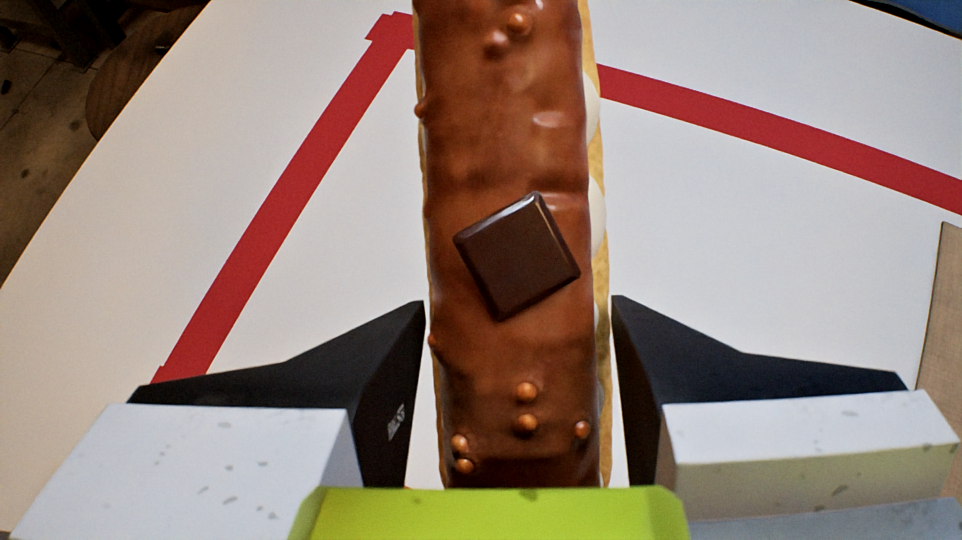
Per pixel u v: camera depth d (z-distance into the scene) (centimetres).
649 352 10.6
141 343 49.2
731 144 52.1
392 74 58.8
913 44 55.5
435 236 13.1
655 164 51.8
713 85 54.9
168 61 63.3
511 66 12.0
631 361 11.3
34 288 52.7
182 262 52.1
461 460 13.1
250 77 60.7
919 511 7.5
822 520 7.6
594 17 59.7
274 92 59.4
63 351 49.6
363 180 53.8
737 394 8.9
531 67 12.1
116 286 51.8
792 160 50.9
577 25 12.7
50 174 178.5
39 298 52.2
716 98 54.2
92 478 7.7
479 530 5.3
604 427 14.9
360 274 50.0
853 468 7.4
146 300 50.9
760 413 8.1
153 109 60.4
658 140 52.8
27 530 6.9
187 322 49.6
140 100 61.2
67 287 52.3
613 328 14.2
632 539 5.1
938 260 45.3
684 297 46.7
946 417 40.1
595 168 14.6
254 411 8.9
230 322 49.2
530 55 12.0
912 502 7.6
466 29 12.0
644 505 5.4
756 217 48.9
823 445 7.5
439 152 12.9
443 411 13.7
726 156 51.6
